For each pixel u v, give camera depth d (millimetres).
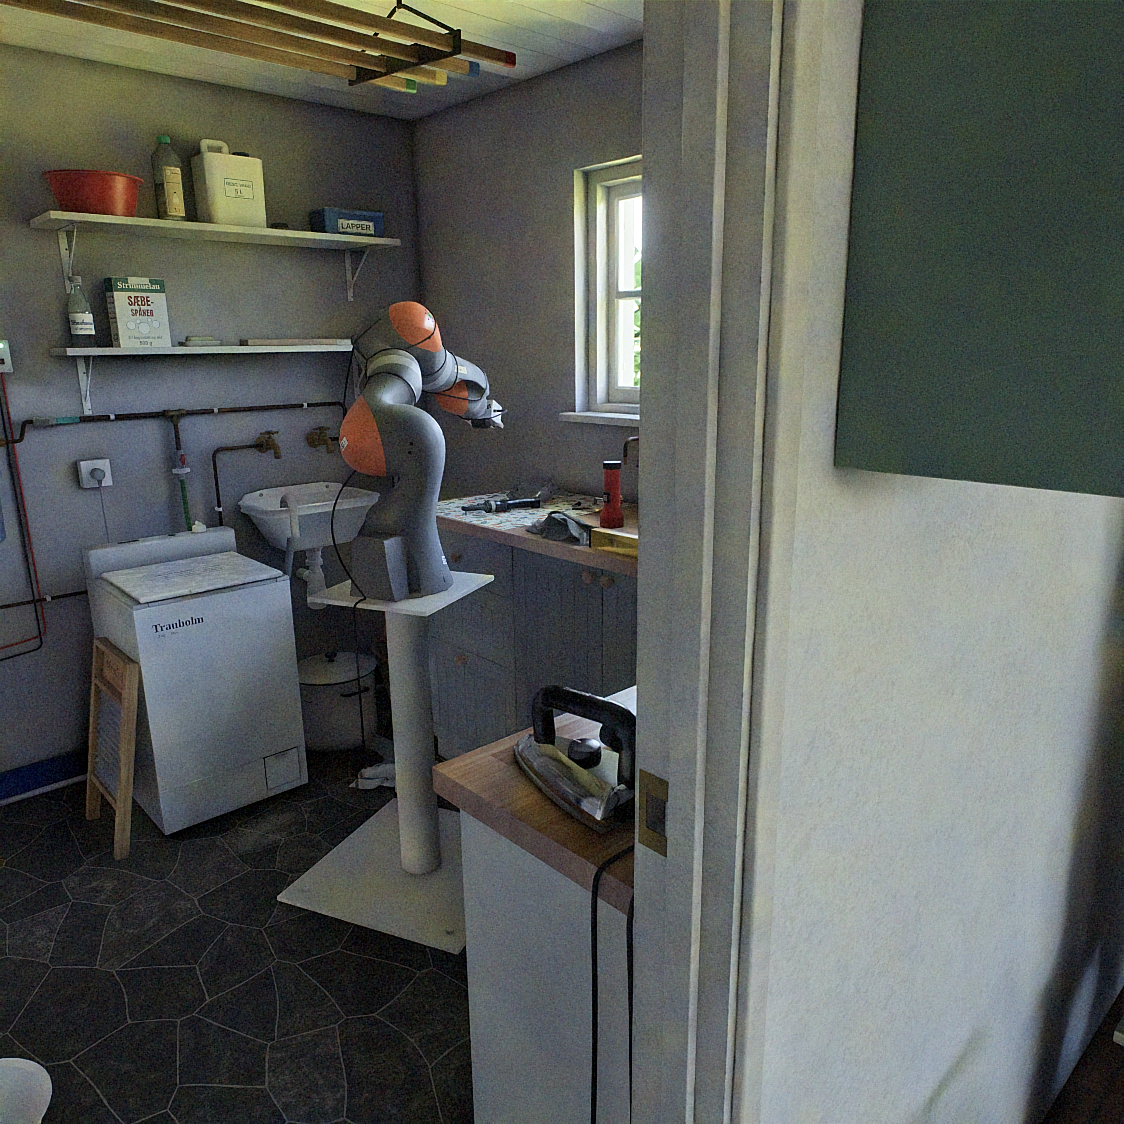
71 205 2351
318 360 3121
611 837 907
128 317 2530
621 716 926
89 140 2514
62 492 2629
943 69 526
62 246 2512
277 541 2950
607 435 2740
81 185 2326
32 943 2024
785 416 556
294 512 2841
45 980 1904
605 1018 907
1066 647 1114
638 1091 773
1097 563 1144
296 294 3021
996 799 1028
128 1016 1799
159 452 2802
